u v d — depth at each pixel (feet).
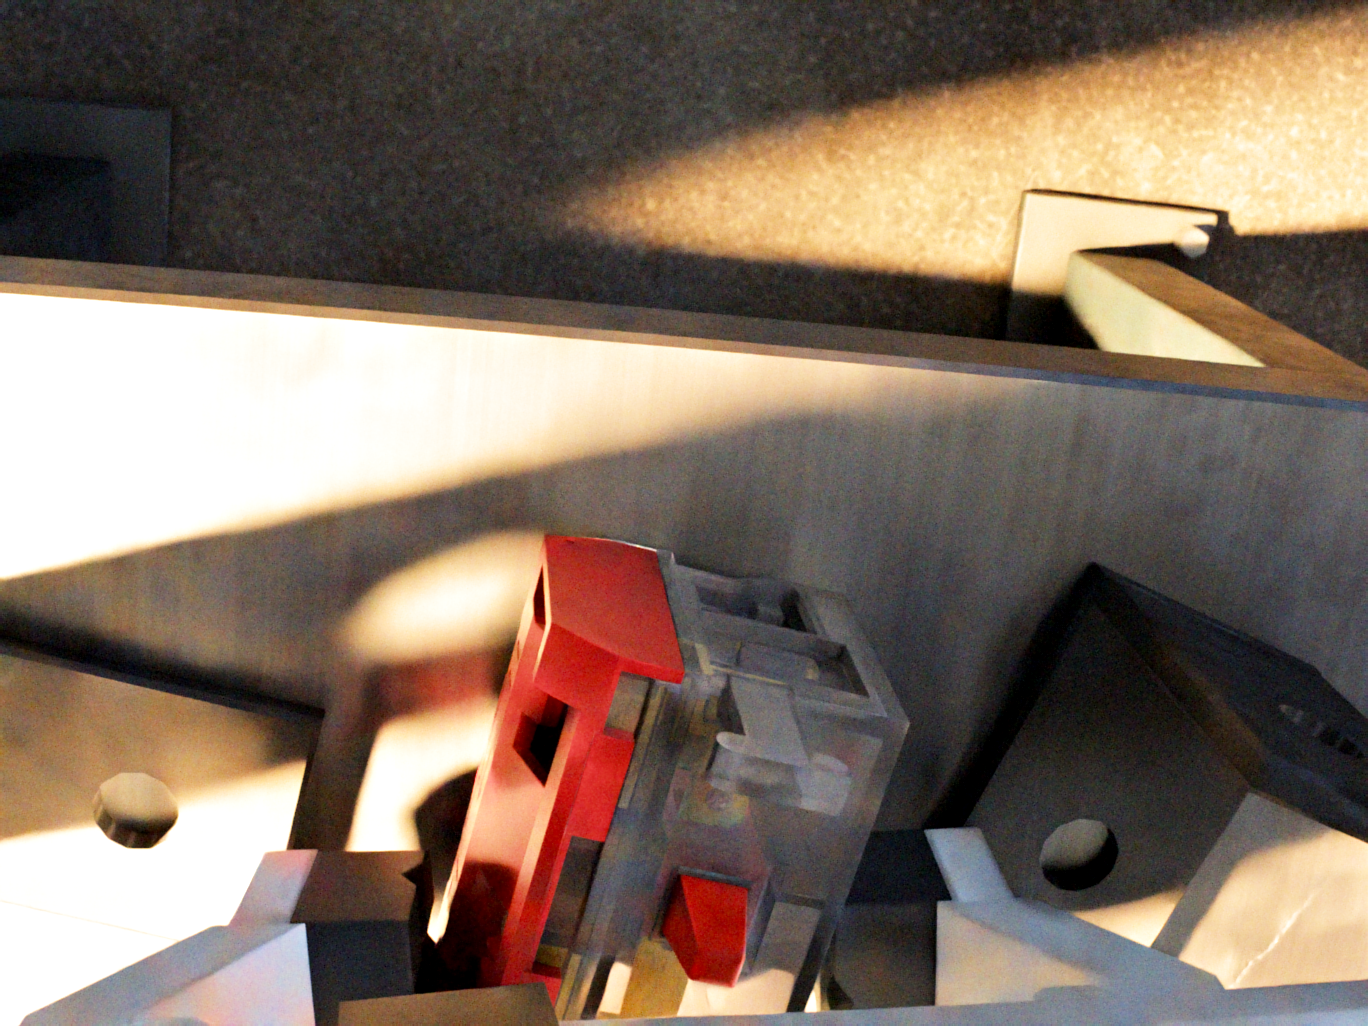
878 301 3.394
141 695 0.494
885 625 0.521
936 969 0.456
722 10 3.189
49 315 0.468
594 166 3.259
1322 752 0.427
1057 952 0.416
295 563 0.497
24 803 0.502
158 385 0.477
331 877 0.476
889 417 0.500
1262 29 3.292
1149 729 0.529
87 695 0.493
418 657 0.510
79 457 0.481
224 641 0.503
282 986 0.442
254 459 0.486
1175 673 0.451
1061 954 0.415
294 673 0.508
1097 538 0.519
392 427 0.487
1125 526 0.518
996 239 3.377
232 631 0.502
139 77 3.125
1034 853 0.539
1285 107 3.346
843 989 0.459
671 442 0.497
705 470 0.500
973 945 0.441
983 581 0.520
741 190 3.300
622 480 0.499
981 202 3.351
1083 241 3.354
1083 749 0.529
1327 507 0.523
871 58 3.243
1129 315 3.011
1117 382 0.505
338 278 3.279
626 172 3.268
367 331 0.478
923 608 0.521
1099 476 0.513
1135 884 0.547
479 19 3.153
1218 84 3.319
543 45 3.179
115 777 0.513
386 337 0.479
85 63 3.107
